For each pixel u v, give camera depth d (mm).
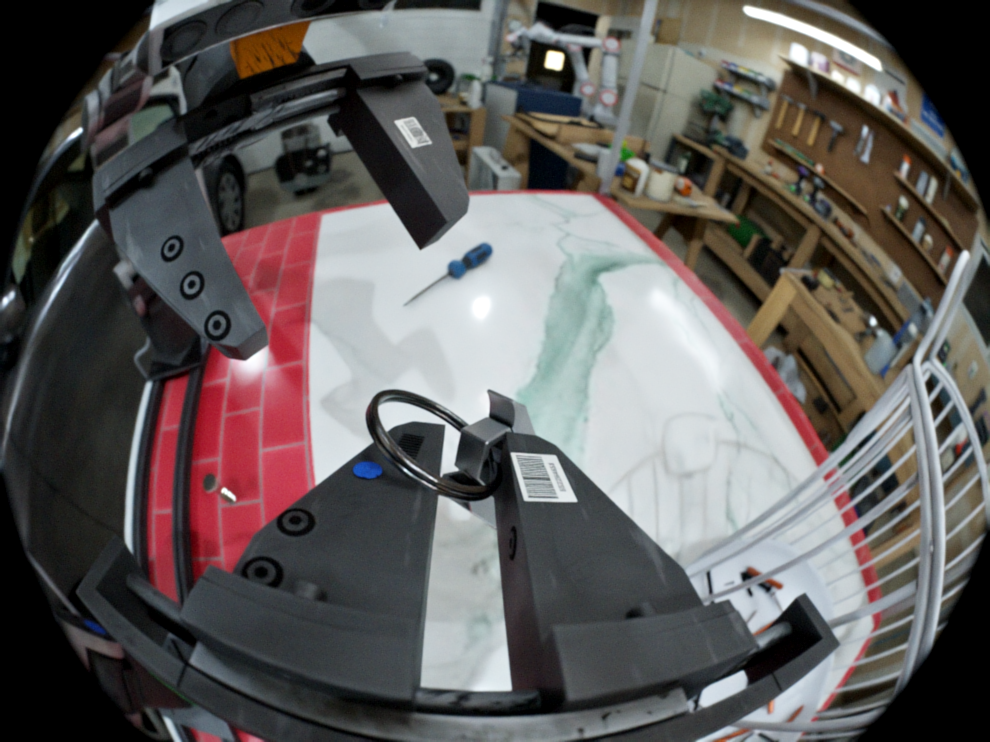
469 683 230
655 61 1860
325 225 652
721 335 574
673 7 1788
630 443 412
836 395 1479
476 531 329
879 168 922
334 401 399
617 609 51
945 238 542
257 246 595
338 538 57
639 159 914
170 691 86
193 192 65
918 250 841
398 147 106
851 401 1364
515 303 545
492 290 559
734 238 2325
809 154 1489
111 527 443
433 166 114
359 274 553
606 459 395
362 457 83
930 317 820
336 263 568
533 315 532
